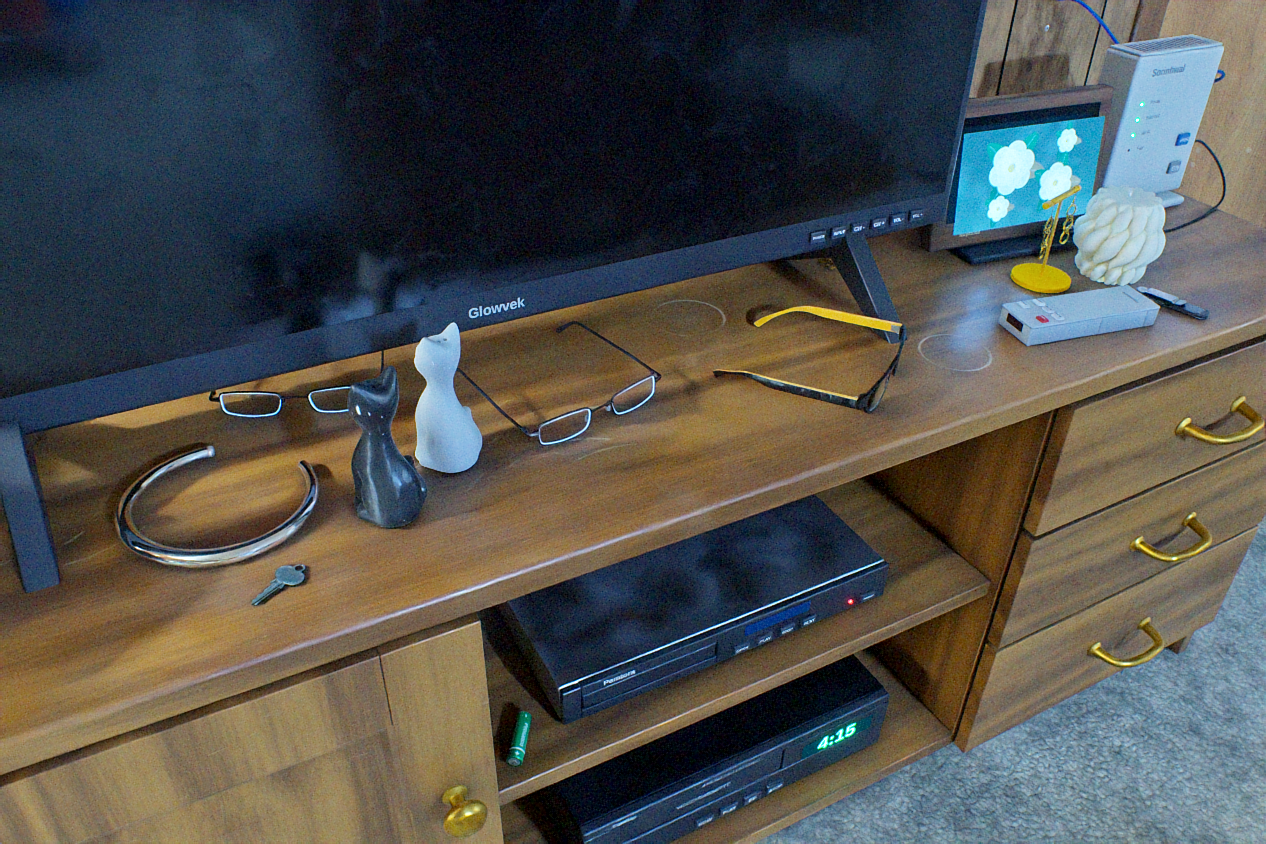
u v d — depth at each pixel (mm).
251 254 695
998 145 1030
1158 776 1250
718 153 838
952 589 1048
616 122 777
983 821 1196
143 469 759
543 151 761
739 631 942
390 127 695
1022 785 1238
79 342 669
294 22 631
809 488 781
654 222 843
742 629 943
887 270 1062
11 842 587
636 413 833
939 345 934
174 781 623
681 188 838
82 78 590
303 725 651
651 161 811
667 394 858
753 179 869
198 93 626
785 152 871
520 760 854
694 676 946
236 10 611
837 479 792
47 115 591
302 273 720
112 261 653
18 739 557
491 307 810
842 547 1027
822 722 1087
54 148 602
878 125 905
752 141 848
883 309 942
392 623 646
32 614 634
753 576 990
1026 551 1007
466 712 720
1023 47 1306
